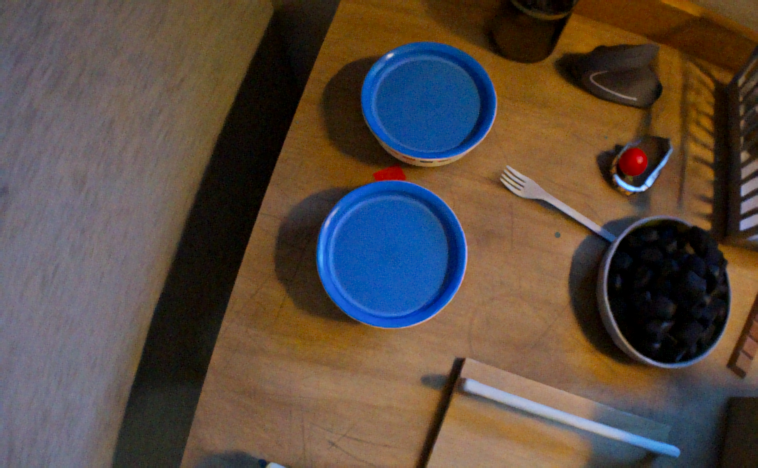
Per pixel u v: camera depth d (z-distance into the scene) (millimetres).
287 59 894
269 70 826
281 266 496
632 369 465
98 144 445
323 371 473
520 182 506
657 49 465
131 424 651
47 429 454
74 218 439
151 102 515
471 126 479
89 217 463
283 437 459
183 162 631
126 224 535
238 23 658
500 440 443
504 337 476
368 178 515
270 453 456
